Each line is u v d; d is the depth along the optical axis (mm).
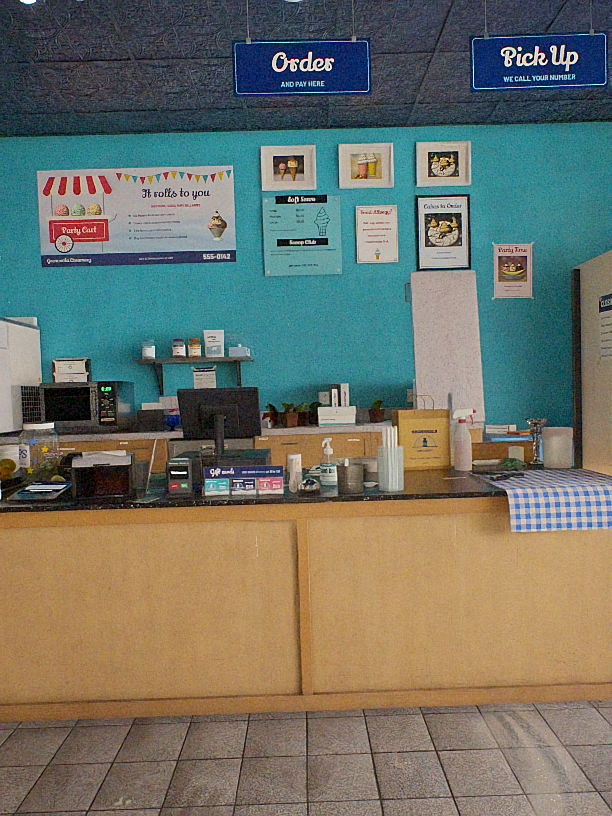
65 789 1663
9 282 4384
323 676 2049
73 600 2029
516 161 4392
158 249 4380
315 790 1627
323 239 4369
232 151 4366
